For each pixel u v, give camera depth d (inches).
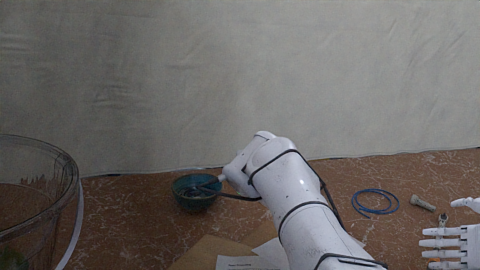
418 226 55.12
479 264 38.25
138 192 50.59
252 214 51.20
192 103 53.68
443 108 69.82
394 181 62.21
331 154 63.99
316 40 57.40
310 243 27.64
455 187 63.91
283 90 57.83
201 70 52.85
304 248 27.70
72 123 48.64
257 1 52.93
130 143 51.97
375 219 54.65
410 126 68.25
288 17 55.16
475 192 63.84
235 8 52.15
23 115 46.59
